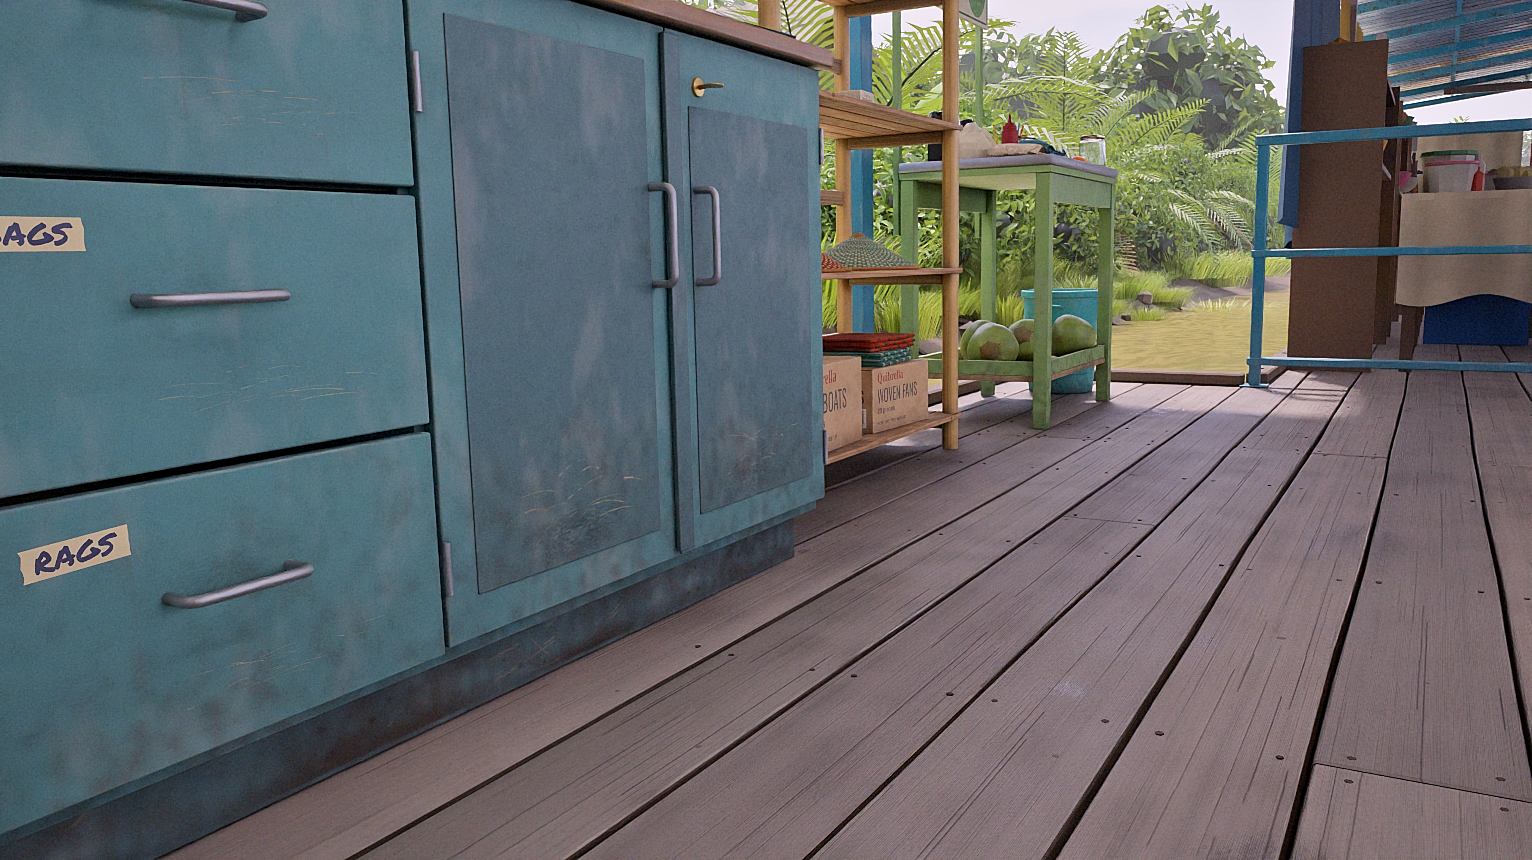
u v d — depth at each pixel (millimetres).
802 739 1257
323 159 1072
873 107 2546
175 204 948
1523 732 1280
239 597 1022
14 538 853
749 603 1760
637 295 1502
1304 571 1869
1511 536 2061
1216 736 1242
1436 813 1054
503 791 1143
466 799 1127
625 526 1509
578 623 1517
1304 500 2400
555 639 1478
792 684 1416
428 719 1294
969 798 1107
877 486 2646
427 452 1205
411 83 1160
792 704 1367
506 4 1266
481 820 1084
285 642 1066
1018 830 1043
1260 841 1018
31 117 846
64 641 890
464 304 1236
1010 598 1756
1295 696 1347
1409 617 1620
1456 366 4061
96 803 938
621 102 1449
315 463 1084
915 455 3059
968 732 1262
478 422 1265
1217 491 2509
